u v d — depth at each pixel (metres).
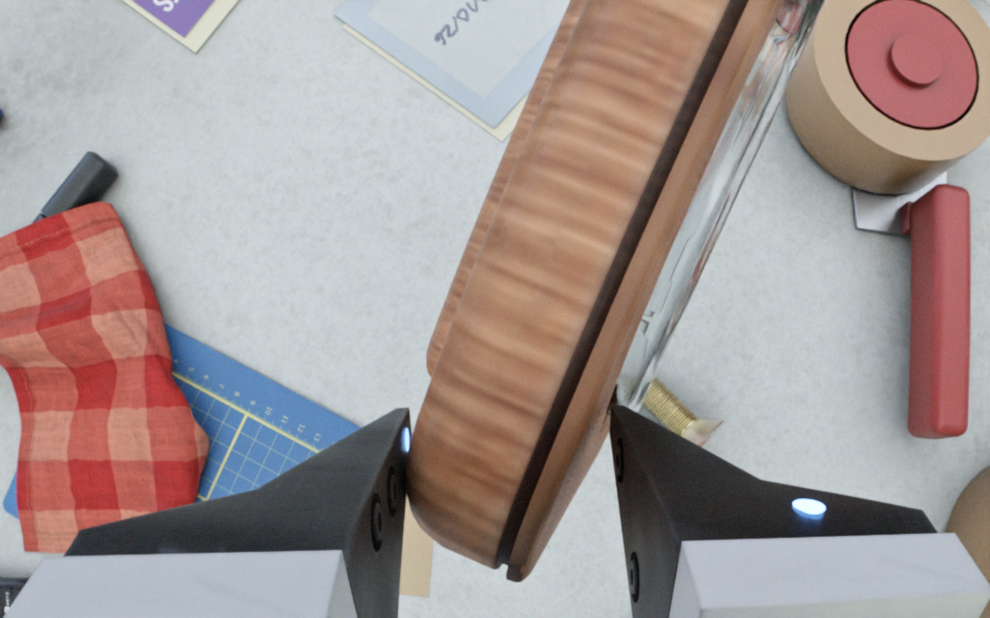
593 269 0.108
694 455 0.117
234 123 0.341
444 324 0.247
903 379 0.390
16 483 0.334
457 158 0.357
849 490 0.390
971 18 0.329
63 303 0.319
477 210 0.360
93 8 0.328
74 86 0.330
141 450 0.331
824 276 0.382
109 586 0.072
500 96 0.355
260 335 0.351
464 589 0.370
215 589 0.073
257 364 0.351
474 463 0.117
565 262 0.108
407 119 0.352
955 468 0.397
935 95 0.329
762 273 0.378
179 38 0.333
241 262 0.347
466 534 0.126
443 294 0.360
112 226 0.327
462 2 0.349
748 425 0.382
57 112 0.330
